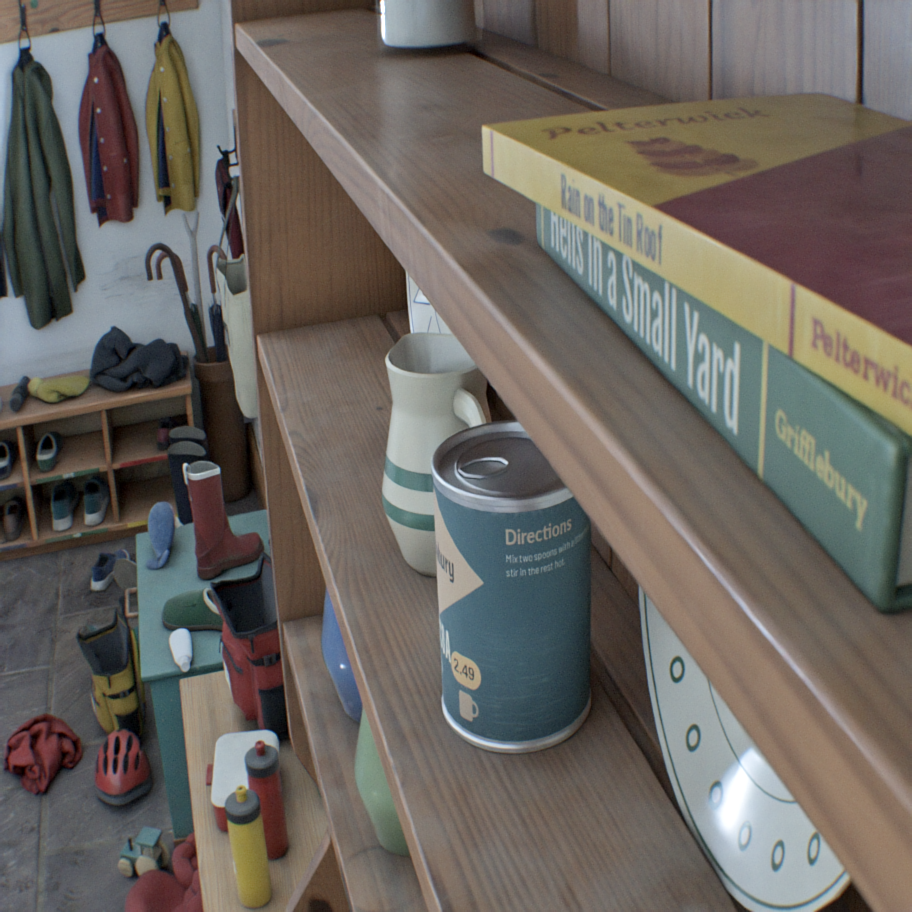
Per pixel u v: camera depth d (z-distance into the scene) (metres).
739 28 0.502
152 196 4.469
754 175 0.267
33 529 4.330
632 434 0.244
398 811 0.591
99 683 3.258
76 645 3.838
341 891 1.393
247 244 1.142
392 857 0.951
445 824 0.557
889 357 0.175
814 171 0.270
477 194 0.425
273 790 2.154
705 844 0.534
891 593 0.178
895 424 0.176
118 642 3.489
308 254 1.162
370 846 0.964
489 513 0.562
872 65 0.406
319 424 0.970
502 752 0.600
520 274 0.340
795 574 0.193
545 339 0.294
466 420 0.701
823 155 0.285
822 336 0.192
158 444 4.424
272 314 1.169
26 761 3.188
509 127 0.325
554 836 0.545
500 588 0.572
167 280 4.581
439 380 0.706
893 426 0.176
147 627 2.956
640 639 0.681
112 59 4.208
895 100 0.395
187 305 4.393
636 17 0.610
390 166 0.474
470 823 0.557
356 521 0.824
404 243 0.419
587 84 0.630
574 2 0.695
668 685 0.580
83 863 2.938
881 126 0.319
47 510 4.554
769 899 0.477
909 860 0.144
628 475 0.233
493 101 0.594
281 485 1.224
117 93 4.261
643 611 0.600
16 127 4.149
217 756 2.340
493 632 0.581
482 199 0.418
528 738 0.598
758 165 0.276
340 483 0.876
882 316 0.182
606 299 0.303
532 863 0.531
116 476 4.531
